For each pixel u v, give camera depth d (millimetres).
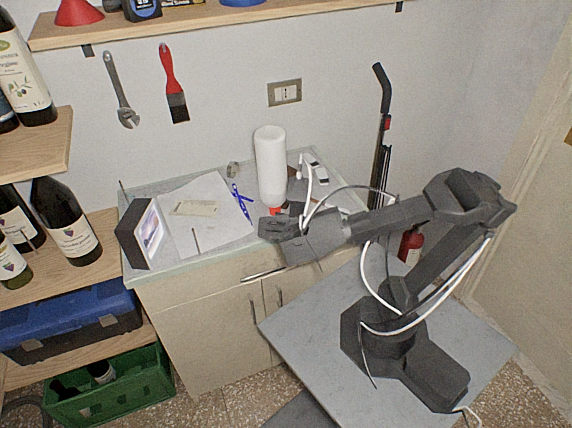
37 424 1481
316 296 954
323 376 801
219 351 1304
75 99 985
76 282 999
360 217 613
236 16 800
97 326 1202
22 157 801
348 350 834
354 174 1555
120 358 1560
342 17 1113
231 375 1446
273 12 822
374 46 1214
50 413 1293
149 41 964
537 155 1293
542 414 1464
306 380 796
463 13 1260
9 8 822
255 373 1612
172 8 837
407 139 1541
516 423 1442
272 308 1256
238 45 1053
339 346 851
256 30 1045
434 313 909
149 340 1264
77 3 755
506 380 1564
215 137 1208
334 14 1099
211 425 1463
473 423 1446
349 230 600
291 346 854
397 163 1611
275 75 1150
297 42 1110
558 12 1082
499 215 558
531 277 1494
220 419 1478
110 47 940
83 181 1136
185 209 1113
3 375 1182
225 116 1175
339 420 736
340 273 1007
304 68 1171
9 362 1214
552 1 1089
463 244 641
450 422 729
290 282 1200
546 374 1554
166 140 1152
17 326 1120
